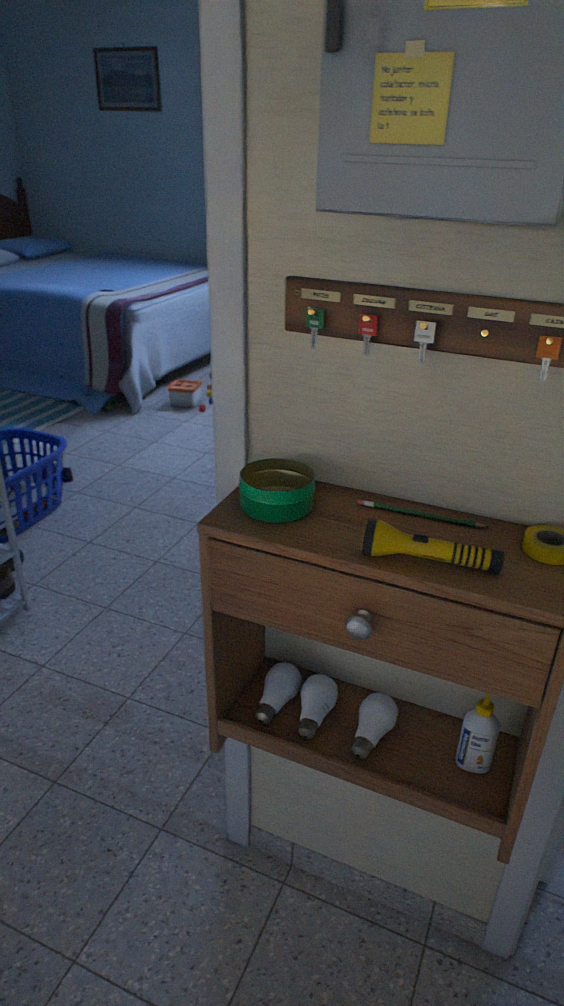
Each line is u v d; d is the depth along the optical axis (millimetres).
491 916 1234
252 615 902
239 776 1355
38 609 2168
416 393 858
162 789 1586
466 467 875
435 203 671
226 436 994
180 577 2340
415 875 1288
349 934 1307
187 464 3133
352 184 695
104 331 3610
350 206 705
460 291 781
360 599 806
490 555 764
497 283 761
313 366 899
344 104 664
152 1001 1200
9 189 5043
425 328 802
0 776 1608
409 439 890
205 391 4017
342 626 837
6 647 2006
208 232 862
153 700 1833
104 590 2264
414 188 673
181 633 2079
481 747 944
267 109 778
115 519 2678
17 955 1261
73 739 1710
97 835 1479
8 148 4956
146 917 1327
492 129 624
